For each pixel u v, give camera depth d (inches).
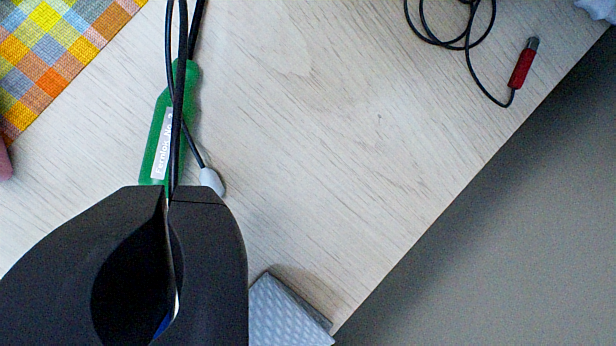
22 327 3.64
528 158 14.41
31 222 11.63
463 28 13.23
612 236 9.71
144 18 11.56
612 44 15.50
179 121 6.36
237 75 12.17
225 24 11.95
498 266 11.81
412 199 13.57
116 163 11.84
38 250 4.44
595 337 8.37
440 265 13.91
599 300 8.85
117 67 11.58
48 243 4.56
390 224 13.53
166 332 3.72
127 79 11.66
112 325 4.72
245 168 12.51
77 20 11.21
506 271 11.45
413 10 12.88
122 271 4.83
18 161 11.41
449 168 13.68
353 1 12.52
